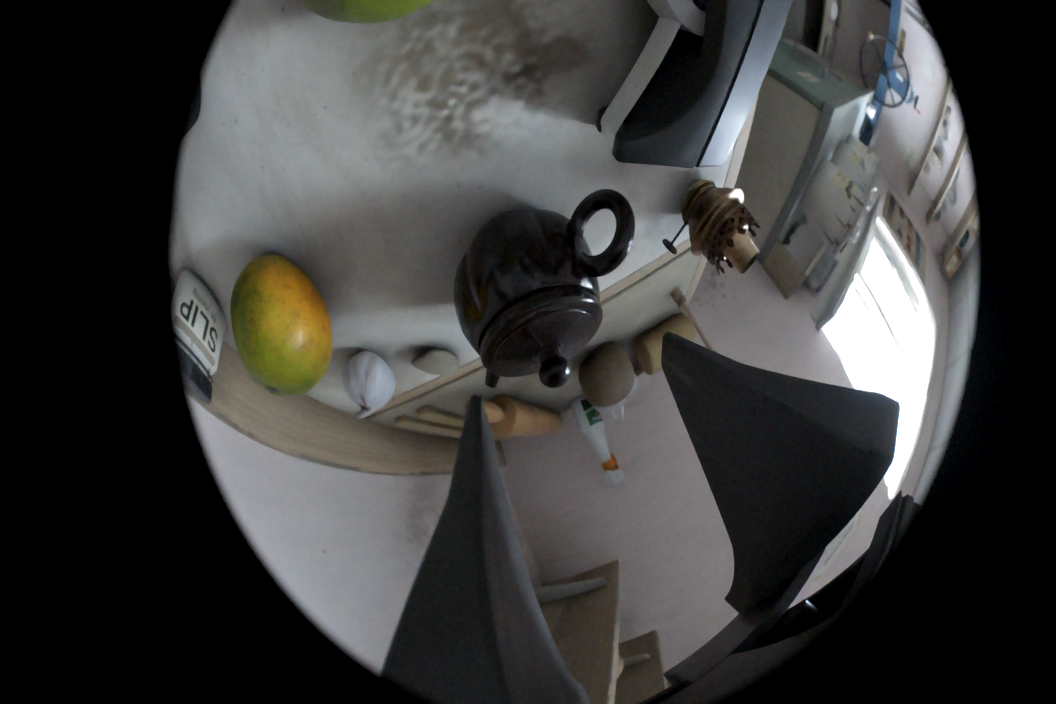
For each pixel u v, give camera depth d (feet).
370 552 0.376
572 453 1.982
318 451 0.410
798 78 1.319
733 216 0.530
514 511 1.716
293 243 0.244
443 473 1.125
